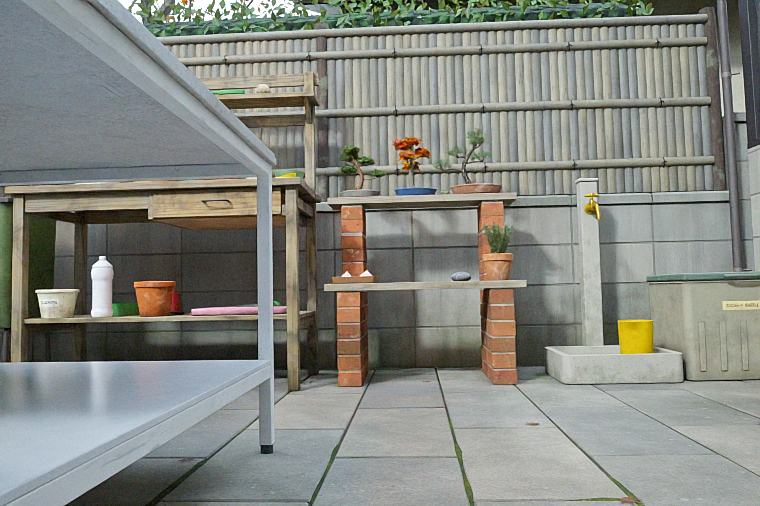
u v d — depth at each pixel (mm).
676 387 2321
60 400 970
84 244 3018
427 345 3092
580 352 2801
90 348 3189
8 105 1034
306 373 2958
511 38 3193
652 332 2536
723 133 3120
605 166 3114
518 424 1764
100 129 1200
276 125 3000
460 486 1221
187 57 3292
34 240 2825
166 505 1143
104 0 691
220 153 1431
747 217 3043
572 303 3065
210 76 3274
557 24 3168
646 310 3043
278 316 2469
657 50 3146
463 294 3098
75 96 997
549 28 3184
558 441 1562
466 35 3206
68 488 614
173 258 3193
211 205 2502
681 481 1215
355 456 1459
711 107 3110
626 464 1341
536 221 3100
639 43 3137
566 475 1277
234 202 2497
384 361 3099
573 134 3144
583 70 3164
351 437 1647
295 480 1282
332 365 3112
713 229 3048
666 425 1725
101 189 2503
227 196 2500
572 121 3148
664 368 2425
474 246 3113
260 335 1515
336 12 6682
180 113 999
